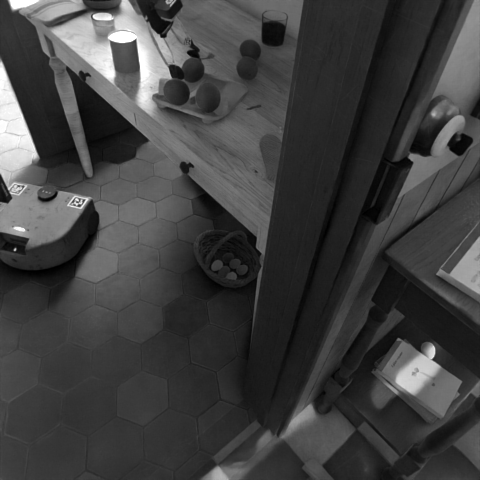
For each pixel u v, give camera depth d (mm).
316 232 637
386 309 858
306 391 1183
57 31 1352
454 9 367
